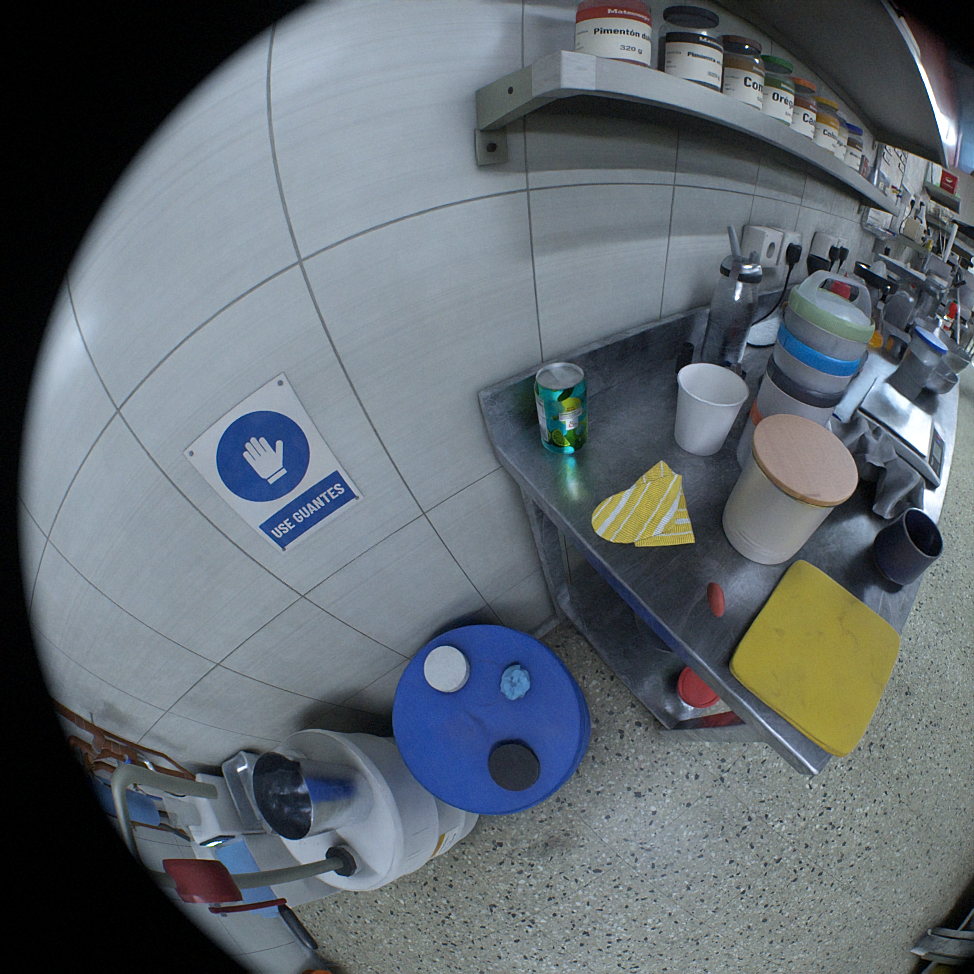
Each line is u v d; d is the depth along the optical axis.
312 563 0.408
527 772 0.478
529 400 0.490
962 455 1.856
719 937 0.511
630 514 0.430
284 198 0.138
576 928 0.567
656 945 0.514
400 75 0.108
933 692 0.957
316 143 0.118
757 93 0.202
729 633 0.350
